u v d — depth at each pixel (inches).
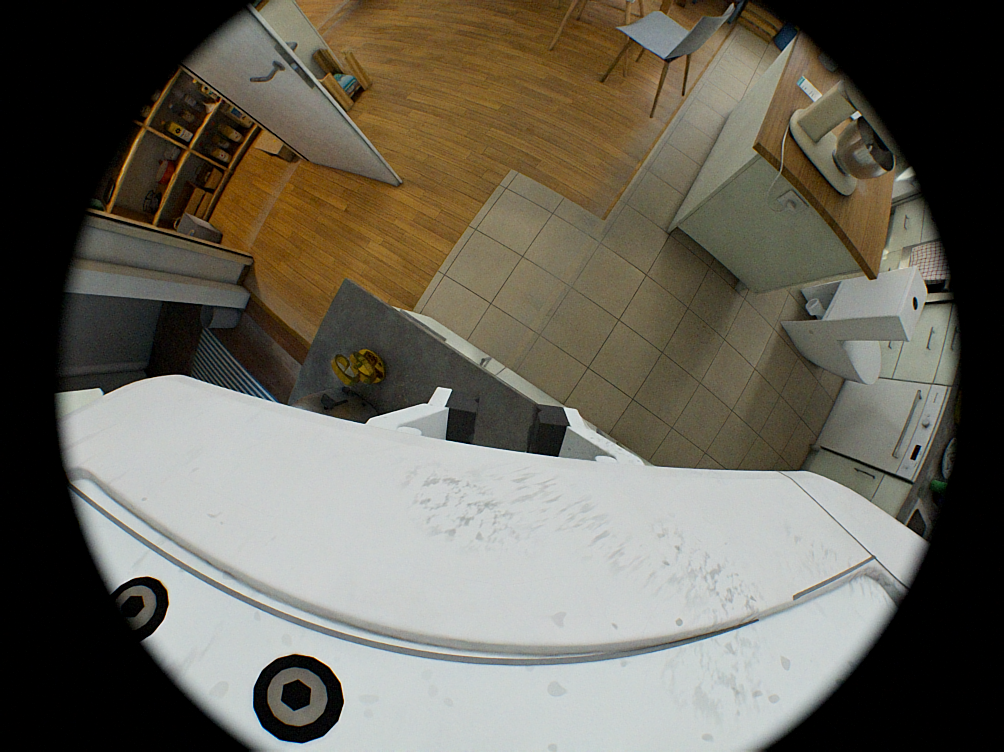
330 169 62.43
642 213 58.44
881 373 42.43
